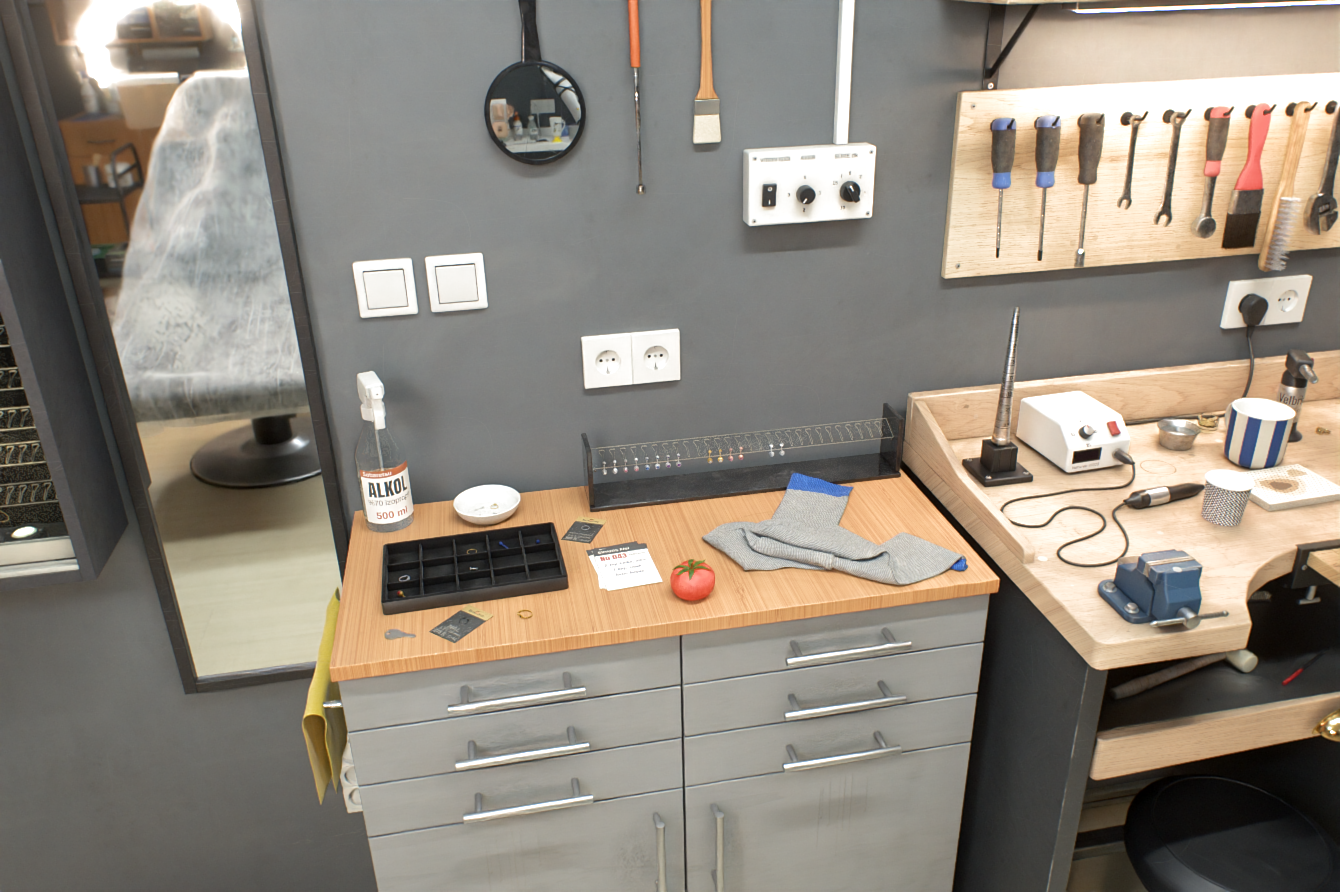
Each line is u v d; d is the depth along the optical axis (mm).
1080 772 1336
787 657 1331
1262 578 1370
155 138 1336
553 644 1283
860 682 1419
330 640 1442
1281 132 1634
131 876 1819
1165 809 1573
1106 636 1223
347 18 1332
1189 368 1758
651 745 1394
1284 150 1648
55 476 1341
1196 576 1208
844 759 1413
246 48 1304
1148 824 1556
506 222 1477
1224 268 1735
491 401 1584
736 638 1348
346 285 1470
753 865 1524
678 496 1589
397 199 1436
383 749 1313
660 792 1432
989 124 1537
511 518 1555
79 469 1389
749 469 1667
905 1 1457
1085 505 1510
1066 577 1339
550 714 1341
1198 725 1350
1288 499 1485
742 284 1584
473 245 1481
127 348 1437
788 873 1545
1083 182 1562
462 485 1632
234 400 1495
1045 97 1537
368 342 1510
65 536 1410
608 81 1425
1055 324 1718
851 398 1701
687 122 1468
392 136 1401
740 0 1414
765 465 1679
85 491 1402
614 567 1420
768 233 1558
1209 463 1622
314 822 1847
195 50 1303
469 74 1387
